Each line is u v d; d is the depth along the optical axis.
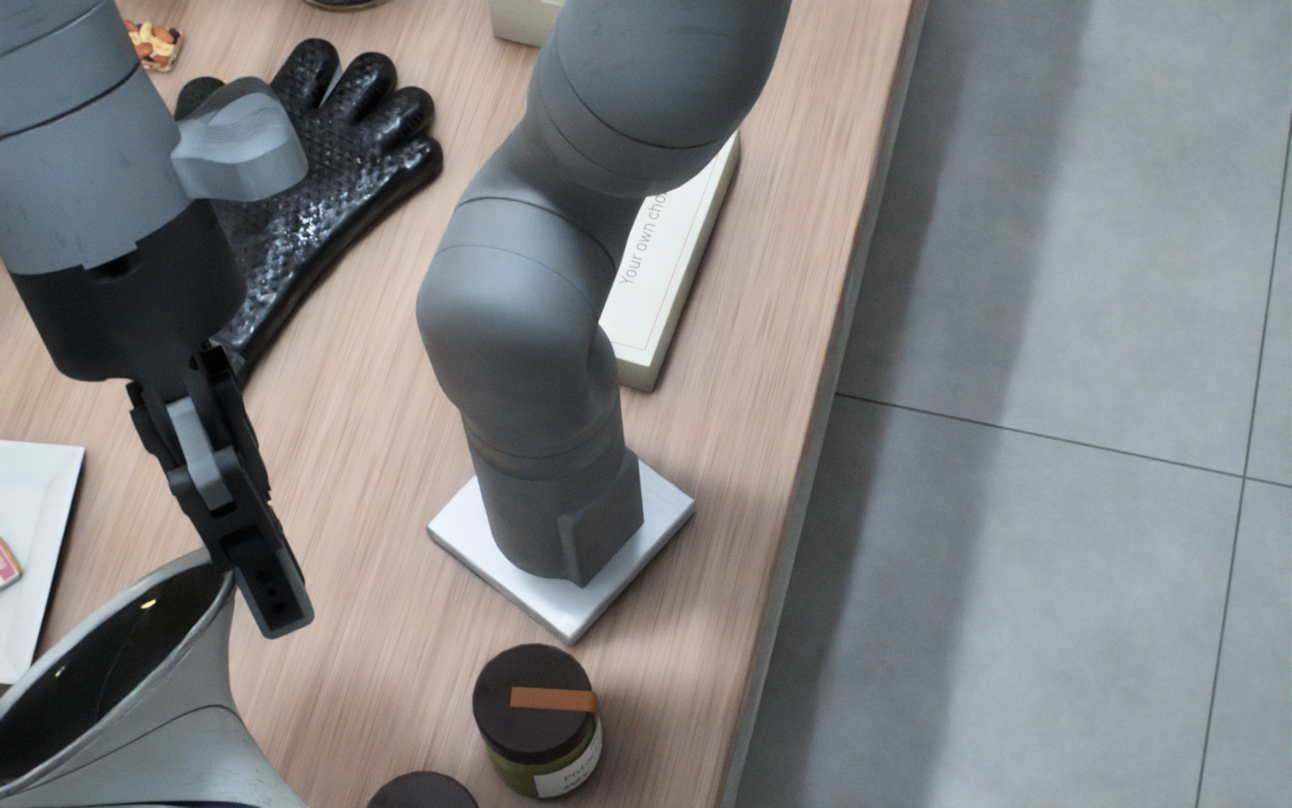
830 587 2.209
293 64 1.516
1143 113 2.466
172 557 1.370
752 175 1.488
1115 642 2.169
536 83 0.923
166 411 0.737
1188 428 2.277
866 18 1.547
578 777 1.262
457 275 1.058
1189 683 2.146
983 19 2.536
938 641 2.177
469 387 1.128
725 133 0.899
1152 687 2.146
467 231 1.072
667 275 1.410
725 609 1.340
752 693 2.027
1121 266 2.373
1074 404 2.296
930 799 2.101
